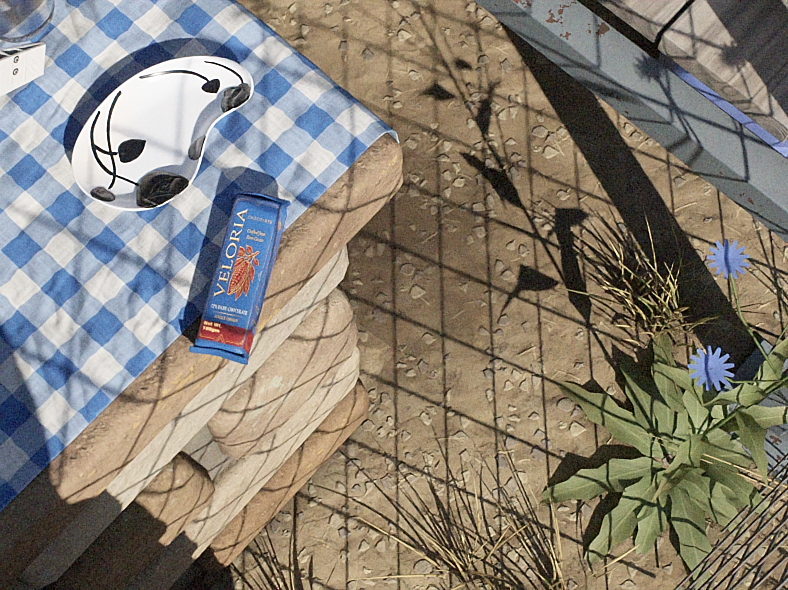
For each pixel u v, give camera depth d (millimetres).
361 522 1409
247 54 833
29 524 734
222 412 988
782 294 1499
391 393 1461
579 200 1543
